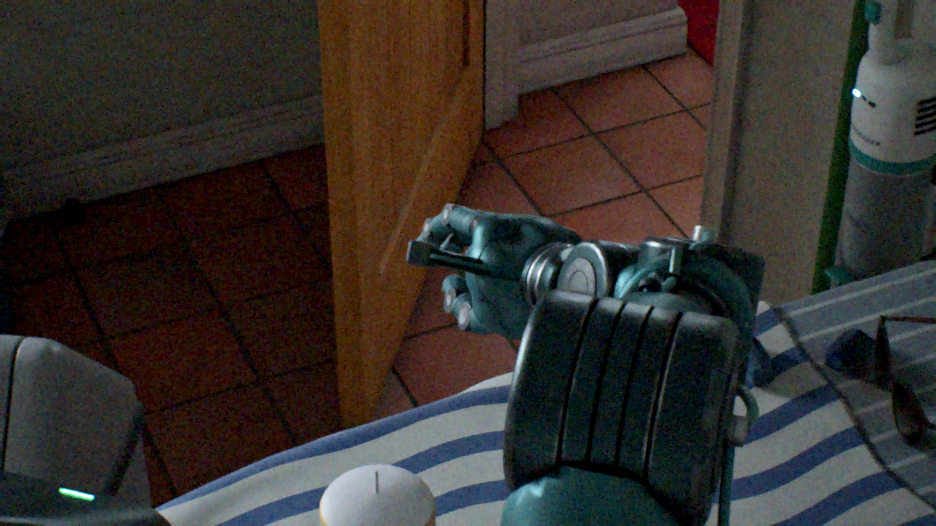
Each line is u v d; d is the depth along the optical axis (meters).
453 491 1.538
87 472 1.835
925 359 1.668
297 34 3.364
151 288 3.160
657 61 3.728
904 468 1.559
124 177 3.362
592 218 3.315
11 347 1.734
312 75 3.428
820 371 1.656
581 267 1.263
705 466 0.883
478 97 3.419
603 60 3.678
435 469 1.558
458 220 1.430
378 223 2.753
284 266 3.207
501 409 1.614
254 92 3.395
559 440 0.898
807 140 2.366
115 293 3.150
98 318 3.098
